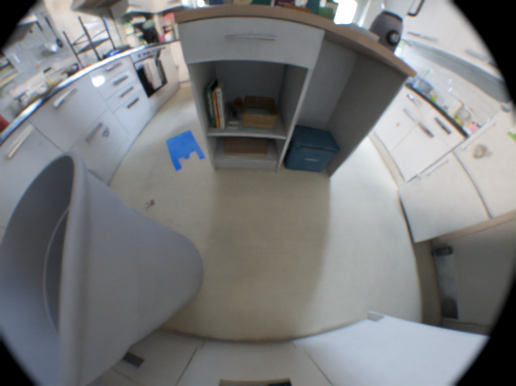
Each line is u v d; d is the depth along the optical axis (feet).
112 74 1.994
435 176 1.568
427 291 1.399
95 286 0.295
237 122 2.382
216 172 3.202
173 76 5.099
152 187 2.979
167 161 3.380
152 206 2.734
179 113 4.673
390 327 0.855
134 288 0.527
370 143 4.292
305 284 2.064
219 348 1.350
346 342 0.991
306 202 2.872
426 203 1.859
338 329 1.539
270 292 2.020
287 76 1.923
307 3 0.758
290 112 1.974
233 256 2.330
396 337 0.612
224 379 0.654
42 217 0.489
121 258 0.515
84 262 0.271
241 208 2.783
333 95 2.367
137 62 2.714
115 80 2.187
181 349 1.034
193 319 1.722
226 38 0.812
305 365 0.790
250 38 0.814
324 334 1.512
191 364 0.804
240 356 1.066
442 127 1.181
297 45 0.870
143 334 0.579
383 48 0.558
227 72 2.200
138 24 2.542
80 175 0.375
